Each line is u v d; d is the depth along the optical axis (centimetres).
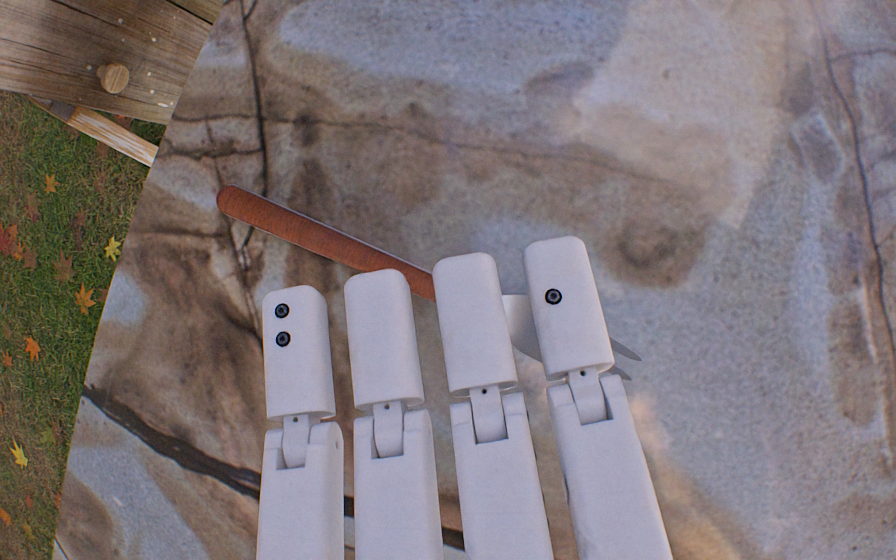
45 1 36.7
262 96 23.4
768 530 21.0
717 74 19.3
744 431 20.8
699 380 21.0
